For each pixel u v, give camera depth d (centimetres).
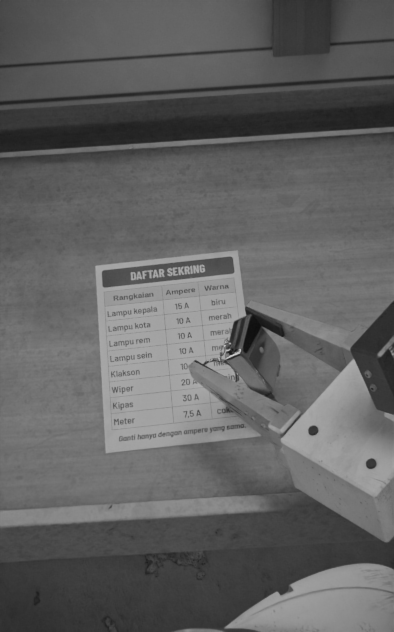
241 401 87.9
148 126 113.8
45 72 102.9
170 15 99.4
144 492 94.7
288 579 172.1
